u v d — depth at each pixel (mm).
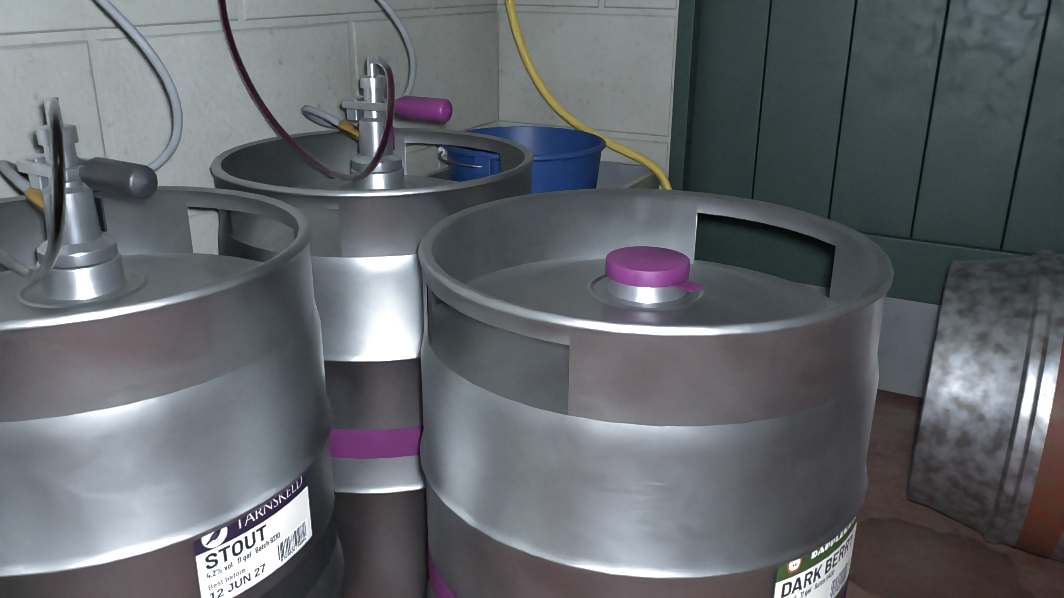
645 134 1663
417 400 1014
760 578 655
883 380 1644
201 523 683
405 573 1093
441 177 1616
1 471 609
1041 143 1413
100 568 649
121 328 610
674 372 588
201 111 1127
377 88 1064
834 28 1505
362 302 962
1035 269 1119
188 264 844
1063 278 1086
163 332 628
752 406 604
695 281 795
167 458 651
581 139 1597
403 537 1070
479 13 1668
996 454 1057
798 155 1596
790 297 792
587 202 935
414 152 1558
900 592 1132
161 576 676
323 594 840
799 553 660
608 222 946
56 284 735
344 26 1341
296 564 782
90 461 623
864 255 768
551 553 653
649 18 1591
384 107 1054
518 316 606
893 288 1571
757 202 888
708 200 916
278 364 721
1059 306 1055
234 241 1010
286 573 770
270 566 747
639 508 621
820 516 668
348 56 1361
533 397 636
